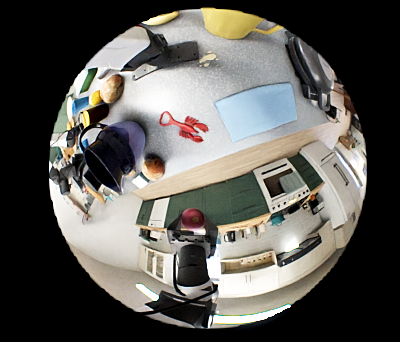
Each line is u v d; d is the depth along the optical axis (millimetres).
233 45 82
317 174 836
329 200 504
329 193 526
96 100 87
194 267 92
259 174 1464
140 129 220
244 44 73
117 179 137
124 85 127
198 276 74
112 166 122
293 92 146
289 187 973
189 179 1799
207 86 180
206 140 291
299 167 1143
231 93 192
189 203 1739
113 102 151
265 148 1339
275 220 1094
